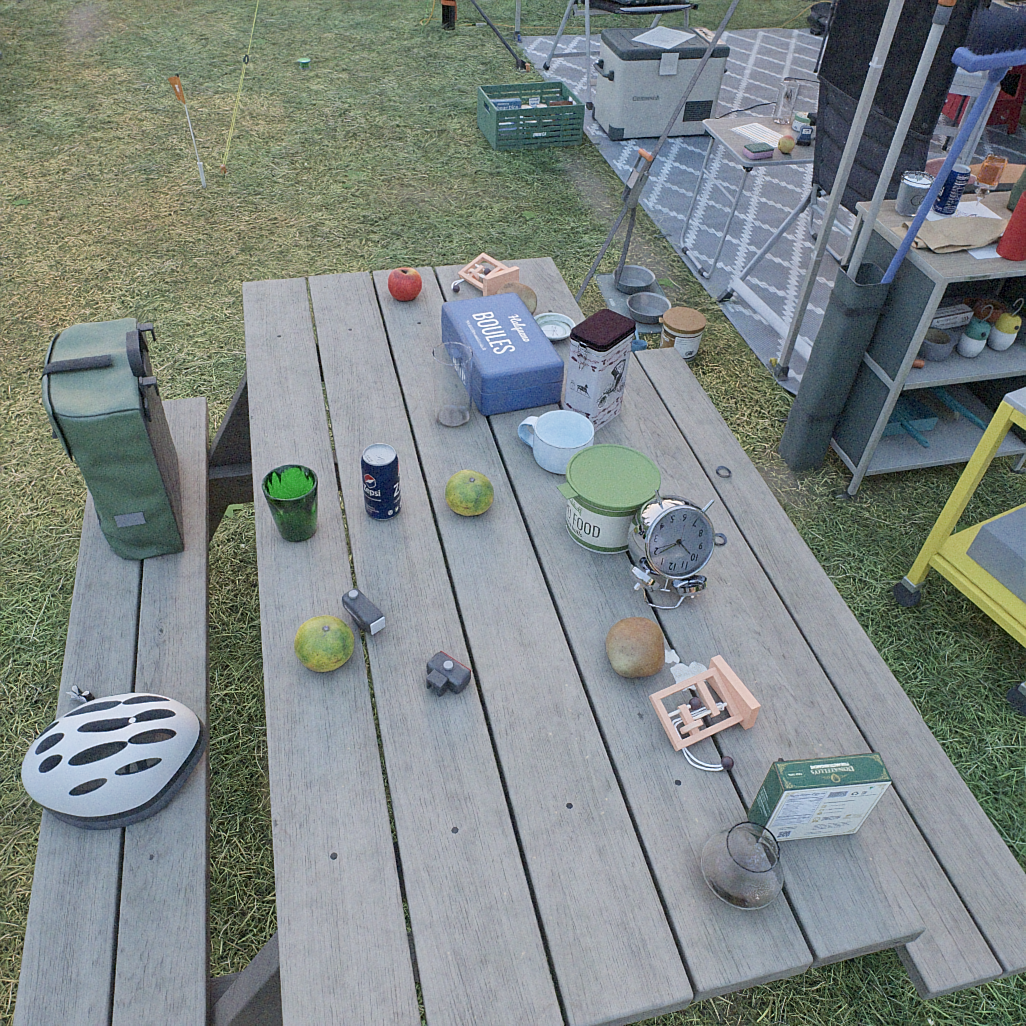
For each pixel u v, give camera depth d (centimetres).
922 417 274.1
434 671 118.6
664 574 128.6
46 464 257.5
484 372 157.9
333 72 506.7
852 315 231.4
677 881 102.4
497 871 102.3
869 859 105.4
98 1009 116.9
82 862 130.8
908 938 100.5
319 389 167.4
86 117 439.5
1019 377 267.6
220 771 188.5
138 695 138.7
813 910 100.8
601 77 451.4
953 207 232.0
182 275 337.4
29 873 172.2
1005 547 205.8
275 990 109.5
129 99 462.6
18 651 209.9
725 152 446.5
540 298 195.0
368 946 95.8
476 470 152.6
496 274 191.0
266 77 495.9
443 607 130.4
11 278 330.0
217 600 223.8
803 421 259.0
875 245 235.7
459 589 133.0
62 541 235.9
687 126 453.9
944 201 231.4
